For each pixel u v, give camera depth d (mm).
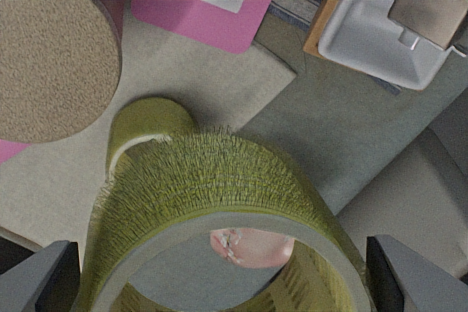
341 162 557
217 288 619
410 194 548
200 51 489
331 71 511
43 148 519
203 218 139
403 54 474
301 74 510
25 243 571
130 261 139
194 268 603
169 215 147
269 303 208
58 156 524
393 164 585
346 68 511
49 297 146
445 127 794
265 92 512
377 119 538
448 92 533
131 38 478
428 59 462
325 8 440
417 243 513
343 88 520
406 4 427
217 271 608
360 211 589
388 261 155
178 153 181
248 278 617
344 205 587
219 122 522
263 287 684
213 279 612
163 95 505
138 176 179
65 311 159
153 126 464
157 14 462
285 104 522
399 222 541
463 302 133
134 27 474
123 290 200
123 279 140
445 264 480
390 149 556
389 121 541
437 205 516
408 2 425
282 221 141
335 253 145
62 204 548
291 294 200
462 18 410
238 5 464
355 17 461
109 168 462
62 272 157
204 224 139
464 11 408
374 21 463
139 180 176
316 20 447
